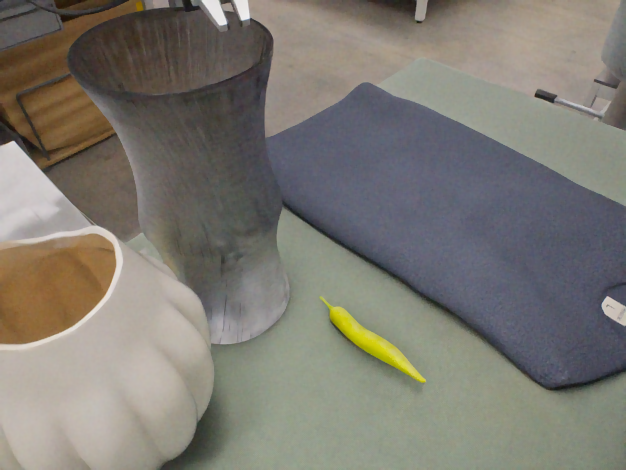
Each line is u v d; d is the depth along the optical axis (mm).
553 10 3358
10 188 856
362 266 735
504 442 554
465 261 698
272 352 635
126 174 2148
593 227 736
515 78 2717
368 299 693
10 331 471
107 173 2153
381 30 3148
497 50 2950
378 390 598
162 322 398
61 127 2146
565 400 588
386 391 597
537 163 836
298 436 560
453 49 2961
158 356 389
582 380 587
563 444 553
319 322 666
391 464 538
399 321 667
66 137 2186
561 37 3070
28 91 1945
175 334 407
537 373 595
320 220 769
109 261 505
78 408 352
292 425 569
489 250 712
